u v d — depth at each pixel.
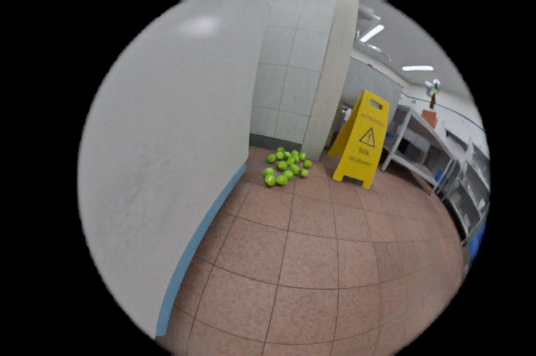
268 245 0.383
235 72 0.238
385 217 0.566
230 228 0.401
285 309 0.225
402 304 0.162
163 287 0.111
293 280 0.301
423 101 1.567
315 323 0.188
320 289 0.281
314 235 0.440
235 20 0.100
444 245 0.343
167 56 0.056
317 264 0.351
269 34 0.399
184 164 0.196
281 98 0.678
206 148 0.256
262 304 0.229
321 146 0.833
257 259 0.338
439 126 1.198
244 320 0.177
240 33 0.149
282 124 0.784
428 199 0.912
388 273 0.305
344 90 0.753
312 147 0.850
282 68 0.555
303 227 0.462
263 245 0.379
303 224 0.473
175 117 0.137
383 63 1.875
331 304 0.238
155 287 0.088
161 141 0.126
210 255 0.307
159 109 0.099
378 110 0.548
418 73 1.038
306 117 0.731
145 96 0.064
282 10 0.248
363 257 0.376
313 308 0.230
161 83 0.078
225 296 0.223
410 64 0.982
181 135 0.166
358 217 0.543
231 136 0.361
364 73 0.613
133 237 0.077
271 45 0.455
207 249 0.319
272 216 0.478
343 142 0.870
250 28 0.161
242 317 0.184
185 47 0.071
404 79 1.887
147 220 0.113
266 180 0.581
